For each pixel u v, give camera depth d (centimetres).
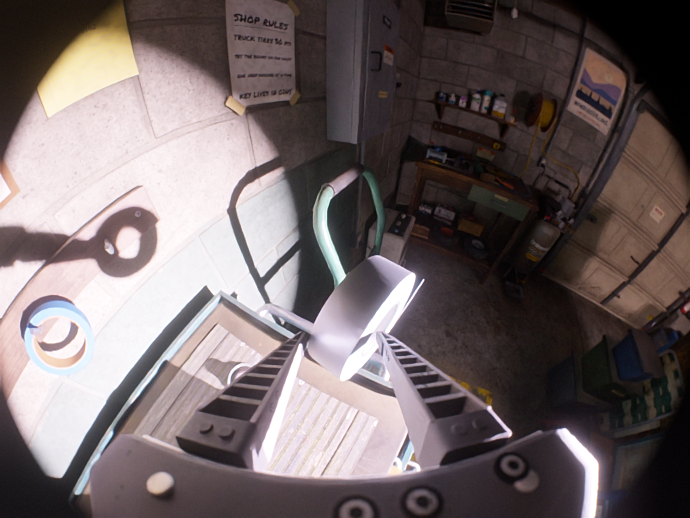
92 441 16.7
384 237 133.0
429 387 6.8
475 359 126.5
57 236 12.4
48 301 11.2
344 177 38.8
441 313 152.4
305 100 47.2
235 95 28.9
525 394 104.5
